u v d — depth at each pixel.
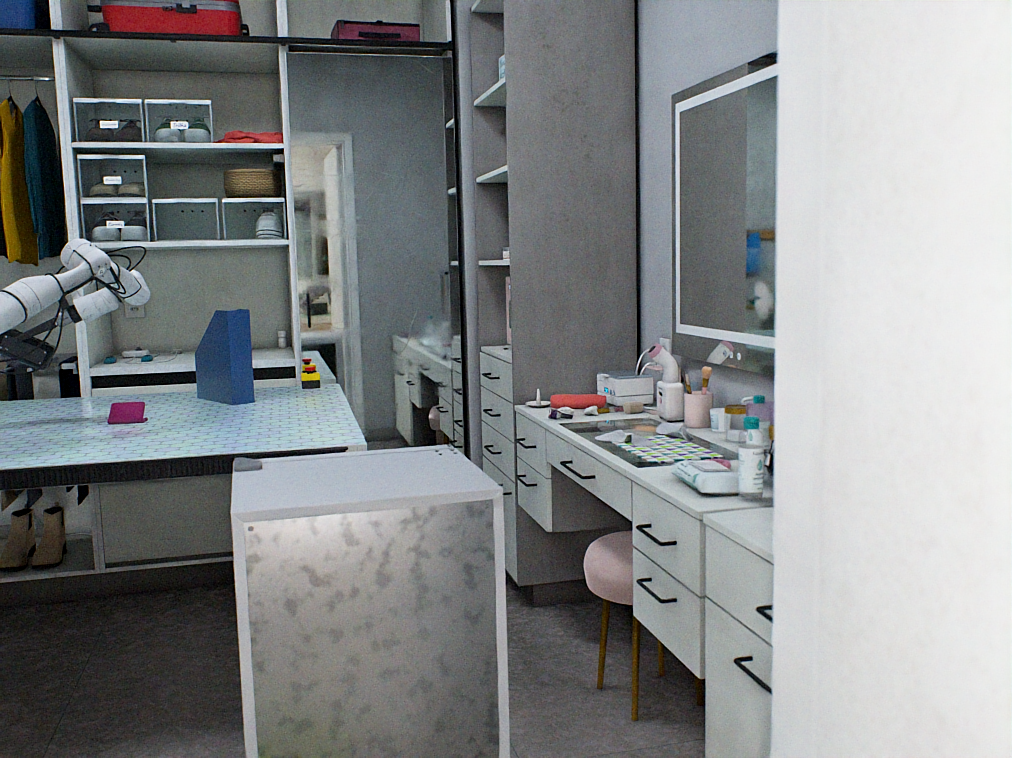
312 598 1.665
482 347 3.864
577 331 3.397
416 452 2.084
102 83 4.028
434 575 1.721
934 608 0.720
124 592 3.722
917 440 0.730
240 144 3.640
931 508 0.717
